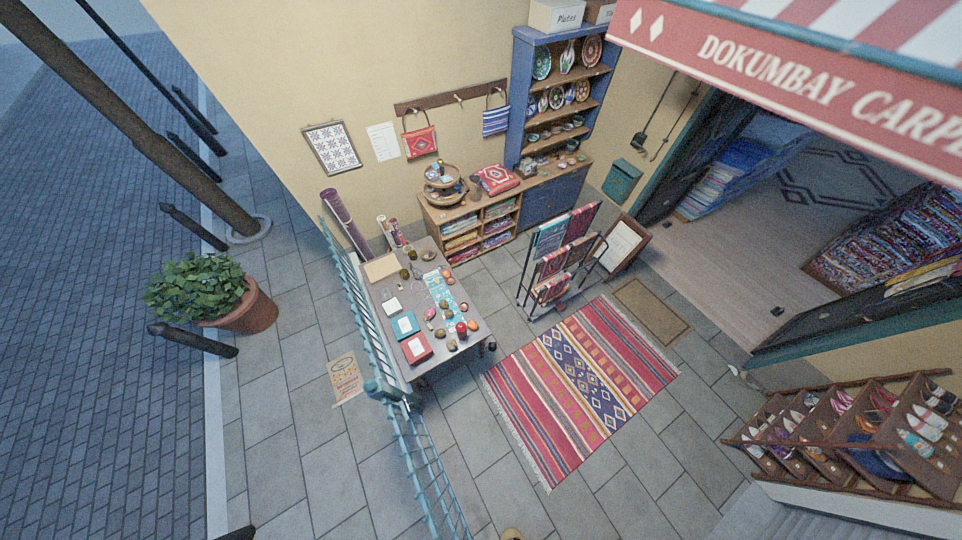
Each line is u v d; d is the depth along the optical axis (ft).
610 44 7.776
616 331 9.328
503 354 8.809
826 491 5.630
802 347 7.270
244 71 4.709
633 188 9.325
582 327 9.383
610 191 9.742
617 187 9.405
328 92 5.548
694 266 11.003
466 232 9.529
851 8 2.652
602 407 7.977
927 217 8.005
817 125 3.021
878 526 5.207
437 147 7.847
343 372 8.369
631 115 8.306
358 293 8.231
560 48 7.501
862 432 5.396
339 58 5.241
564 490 6.890
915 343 5.376
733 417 7.920
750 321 9.673
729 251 11.494
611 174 9.386
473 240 9.898
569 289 9.479
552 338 9.135
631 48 4.314
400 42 5.555
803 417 6.761
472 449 7.337
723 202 12.375
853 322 6.495
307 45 4.877
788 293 10.374
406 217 9.252
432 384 8.245
